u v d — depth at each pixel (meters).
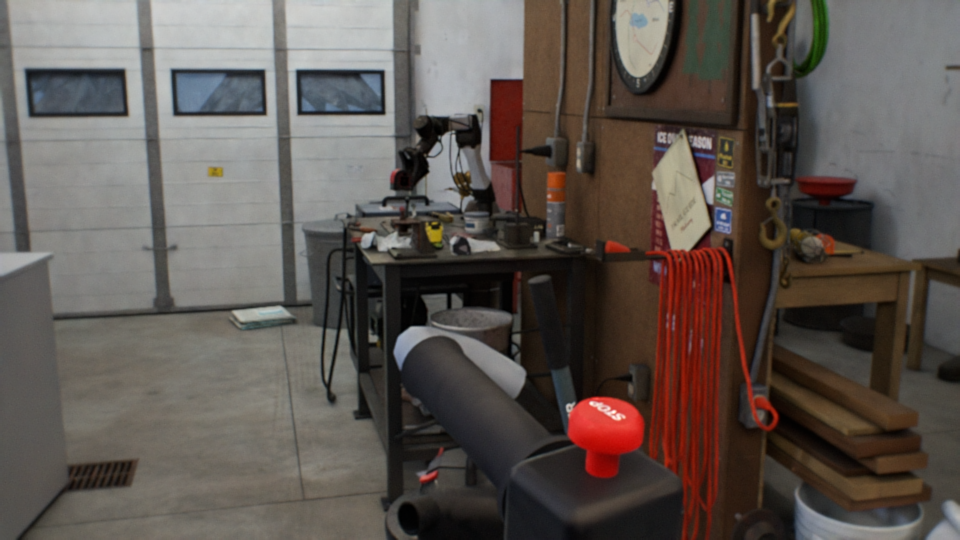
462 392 0.420
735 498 2.371
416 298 3.950
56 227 5.371
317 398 4.112
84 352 4.808
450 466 2.046
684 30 2.422
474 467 1.961
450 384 0.429
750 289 2.262
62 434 3.132
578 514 0.308
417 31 5.722
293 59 5.519
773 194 2.149
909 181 5.082
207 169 5.520
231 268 5.668
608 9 2.896
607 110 2.943
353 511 3.019
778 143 2.092
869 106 5.383
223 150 5.521
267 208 5.652
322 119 5.631
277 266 5.736
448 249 3.066
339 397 4.126
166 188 5.482
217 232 5.606
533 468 0.333
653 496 0.324
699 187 2.375
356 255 3.738
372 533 2.870
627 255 2.175
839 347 4.937
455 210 4.084
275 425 3.783
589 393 3.286
